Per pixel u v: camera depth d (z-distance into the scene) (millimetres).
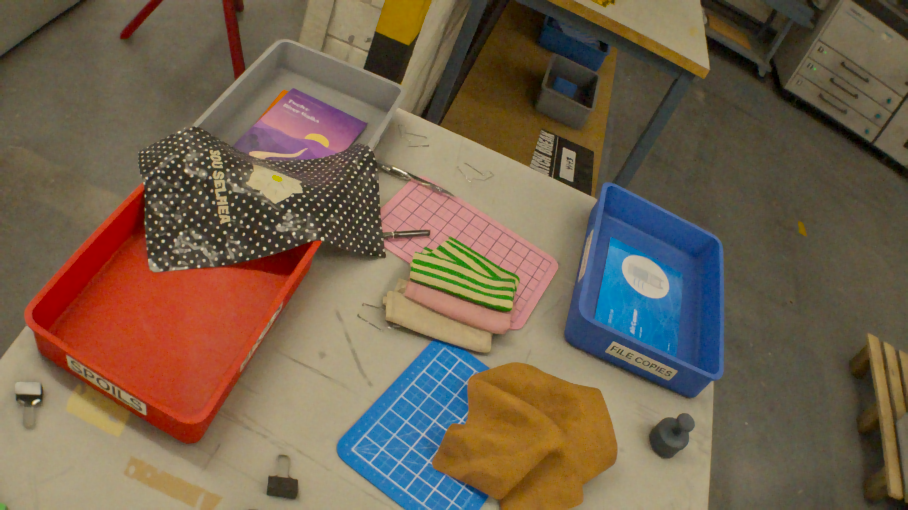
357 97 1226
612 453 835
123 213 828
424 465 802
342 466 769
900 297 3158
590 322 960
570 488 799
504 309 979
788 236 3113
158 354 778
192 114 2344
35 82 2191
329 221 931
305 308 903
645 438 934
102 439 685
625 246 1197
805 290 2860
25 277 1690
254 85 1142
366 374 866
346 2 1441
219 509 684
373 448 796
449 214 1110
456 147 1238
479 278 1011
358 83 1207
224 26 2767
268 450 752
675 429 908
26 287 1671
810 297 2838
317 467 758
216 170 917
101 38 2470
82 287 792
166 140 943
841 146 4182
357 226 979
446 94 2136
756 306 2654
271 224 906
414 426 834
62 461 649
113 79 2334
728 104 3878
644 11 1954
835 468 2184
